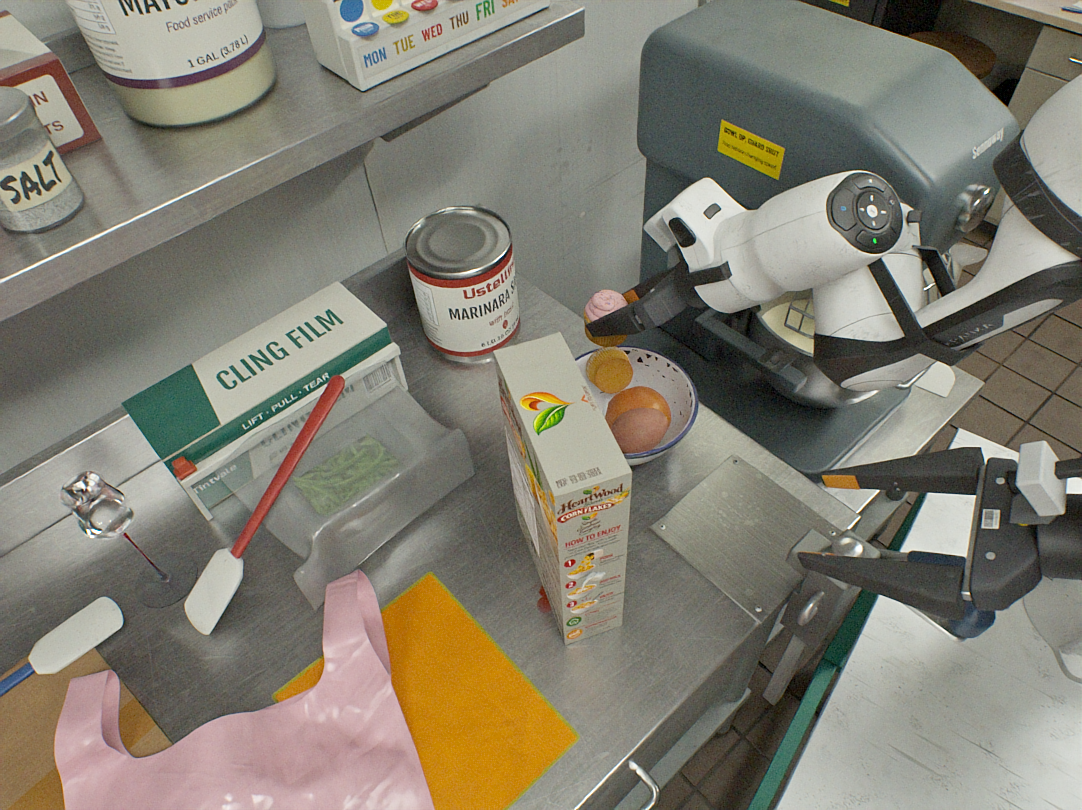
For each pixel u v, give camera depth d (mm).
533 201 1392
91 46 660
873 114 945
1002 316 570
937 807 771
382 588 948
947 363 629
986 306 567
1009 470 523
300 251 1111
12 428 967
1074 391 2223
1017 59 2793
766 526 966
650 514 993
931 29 2931
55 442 1018
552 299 1264
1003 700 833
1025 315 570
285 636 916
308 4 704
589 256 1609
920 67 999
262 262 1078
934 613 552
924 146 943
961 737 812
